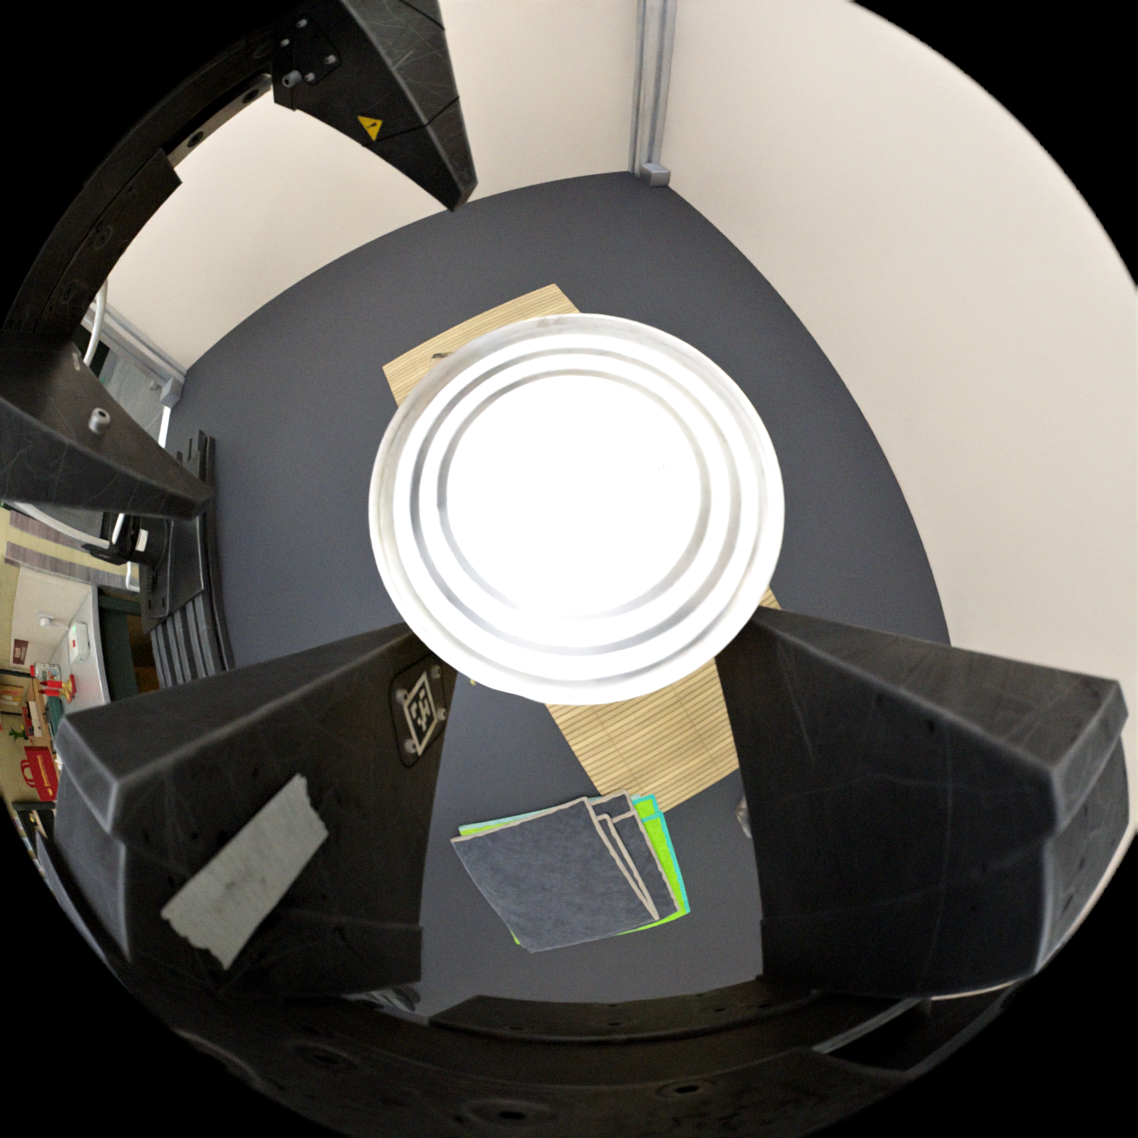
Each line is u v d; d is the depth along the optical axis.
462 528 0.071
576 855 0.296
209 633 0.319
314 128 0.191
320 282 0.443
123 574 0.618
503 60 0.194
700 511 0.069
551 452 0.073
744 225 0.388
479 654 0.067
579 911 0.283
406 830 0.057
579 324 0.077
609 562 0.069
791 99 0.151
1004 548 0.229
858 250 0.253
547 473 0.072
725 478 0.070
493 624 0.068
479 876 0.290
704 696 0.334
